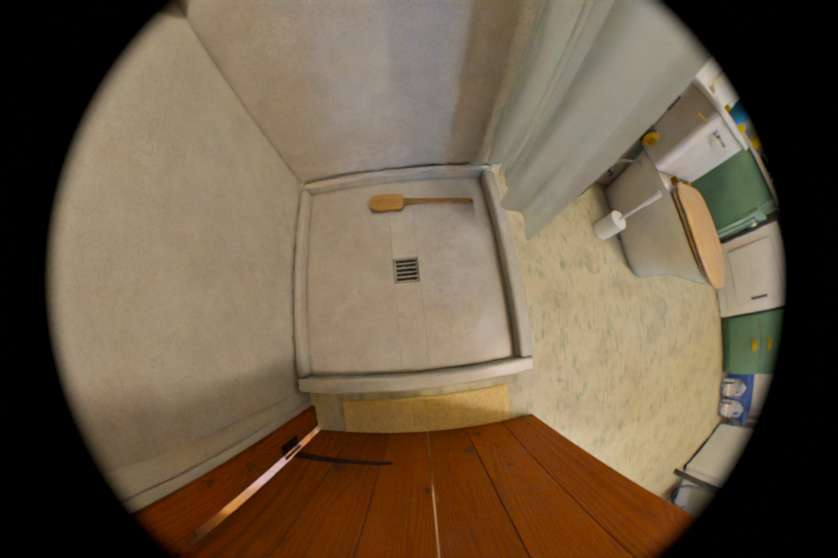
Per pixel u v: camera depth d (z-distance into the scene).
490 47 0.334
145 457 0.095
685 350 0.671
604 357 0.706
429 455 0.502
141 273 0.175
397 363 0.685
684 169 0.405
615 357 0.702
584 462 0.312
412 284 0.743
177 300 0.248
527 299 0.771
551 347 0.727
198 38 0.144
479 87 0.459
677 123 0.297
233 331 0.390
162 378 0.185
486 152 0.734
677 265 0.493
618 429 0.618
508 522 0.218
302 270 0.722
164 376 0.190
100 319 0.094
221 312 0.361
